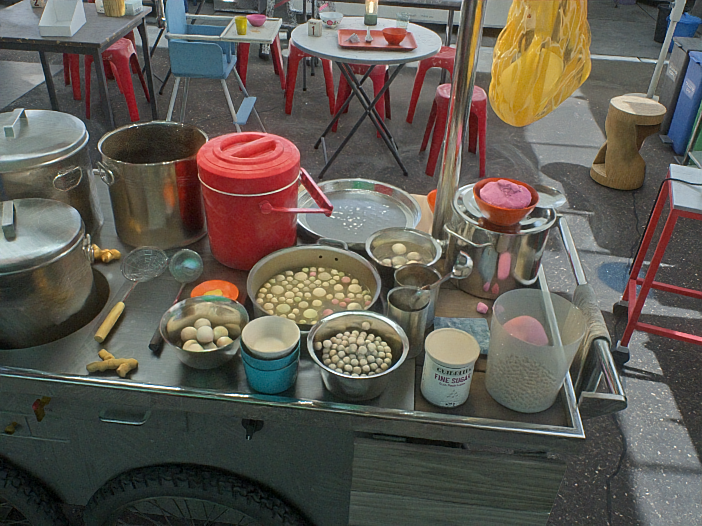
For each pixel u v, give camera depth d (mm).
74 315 1346
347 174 3680
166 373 1236
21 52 5224
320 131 4167
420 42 3339
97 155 3745
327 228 1658
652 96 4764
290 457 1318
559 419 1184
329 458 1307
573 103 4790
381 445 1175
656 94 5034
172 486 1313
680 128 4049
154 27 5981
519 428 1149
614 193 3626
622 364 2462
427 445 1180
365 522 1311
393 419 1163
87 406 1279
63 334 1340
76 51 3172
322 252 1508
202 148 1460
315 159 3824
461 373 1143
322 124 4263
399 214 1733
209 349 1245
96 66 3201
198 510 1462
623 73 5437
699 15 6124
